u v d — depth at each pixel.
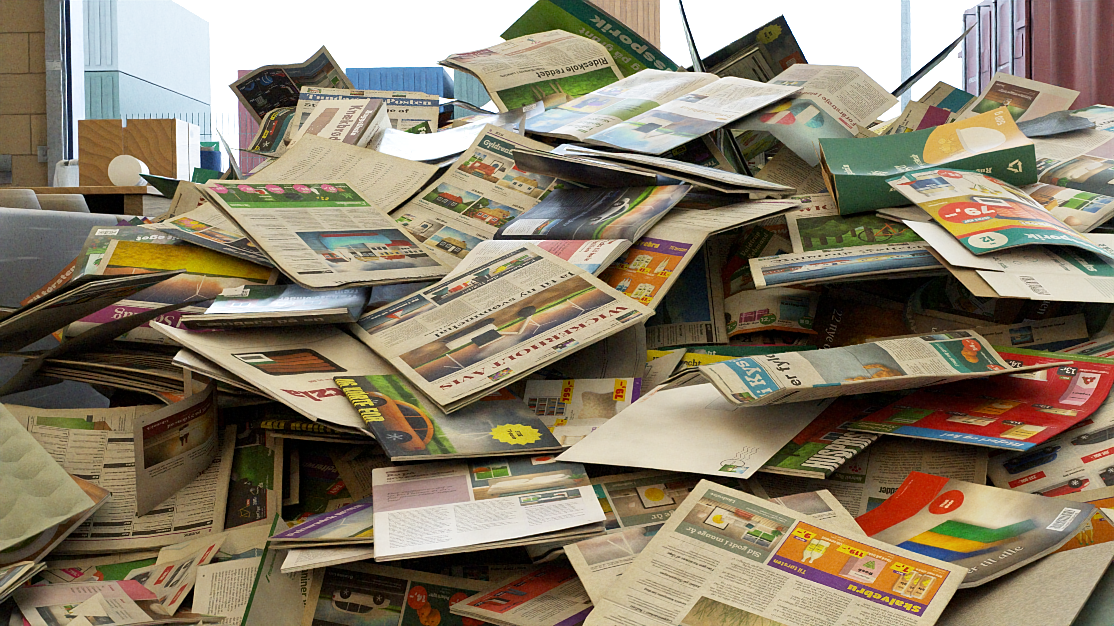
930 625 1.761
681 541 1.875
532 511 1.998
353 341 2.529
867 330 2.596
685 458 2.130
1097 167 2.776
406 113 3.879
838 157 2.857
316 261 2.713
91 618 2.134
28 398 3.485
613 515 2.124
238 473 2.456
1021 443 2.088
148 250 2.939
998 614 1.795
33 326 2.699
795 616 1.780
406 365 2.376
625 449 2.173
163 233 2.932
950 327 2.555
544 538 1.930
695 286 2.746
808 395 2.105
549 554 1.974
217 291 2.868
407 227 2.989
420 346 2.419
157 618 2.123
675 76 3.331
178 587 2.219
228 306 2.641
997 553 1.901
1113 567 1.818
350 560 2.026
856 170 2.803
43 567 2.231
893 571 1.829
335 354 2.493
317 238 2.776
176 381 2.590
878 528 2.065
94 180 5.168
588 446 2.196
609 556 1.883
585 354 2.523
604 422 2.347
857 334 2.599
